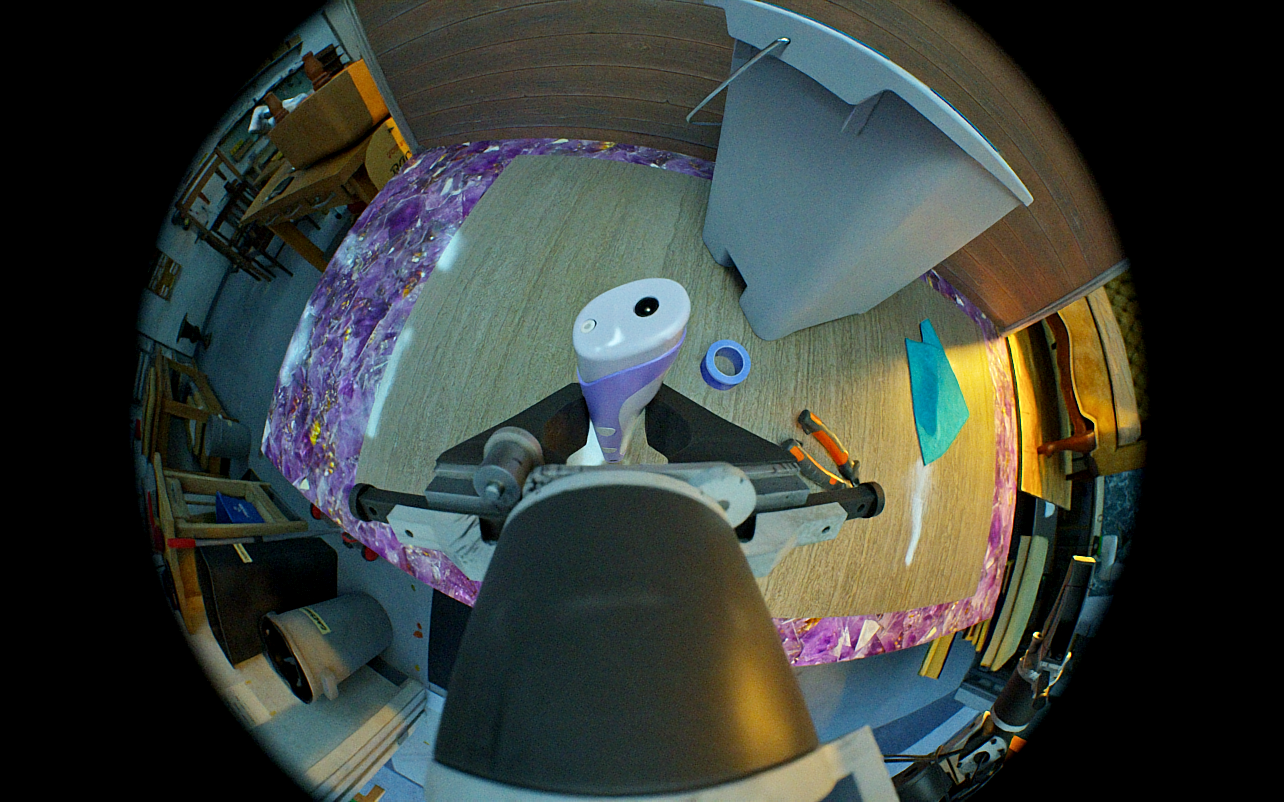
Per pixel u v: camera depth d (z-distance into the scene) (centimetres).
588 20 20.3
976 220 13.0
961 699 64.3
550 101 37.1
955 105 12.0
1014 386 46.8
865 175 12.4
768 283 29.8
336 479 30.1
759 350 37.1
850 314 37.4
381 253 38.7
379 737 36.7
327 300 36.3
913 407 37.0
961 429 37.0
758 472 8.2
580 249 39.2
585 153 44.9
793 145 16.5
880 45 11.4
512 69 29.1
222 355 101.5
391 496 7.1
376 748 31.7
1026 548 46.9
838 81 8.0
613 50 26.1
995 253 29.7
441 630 86.8
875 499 7.9
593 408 12.9
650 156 45.3
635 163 44.5
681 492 5.3
